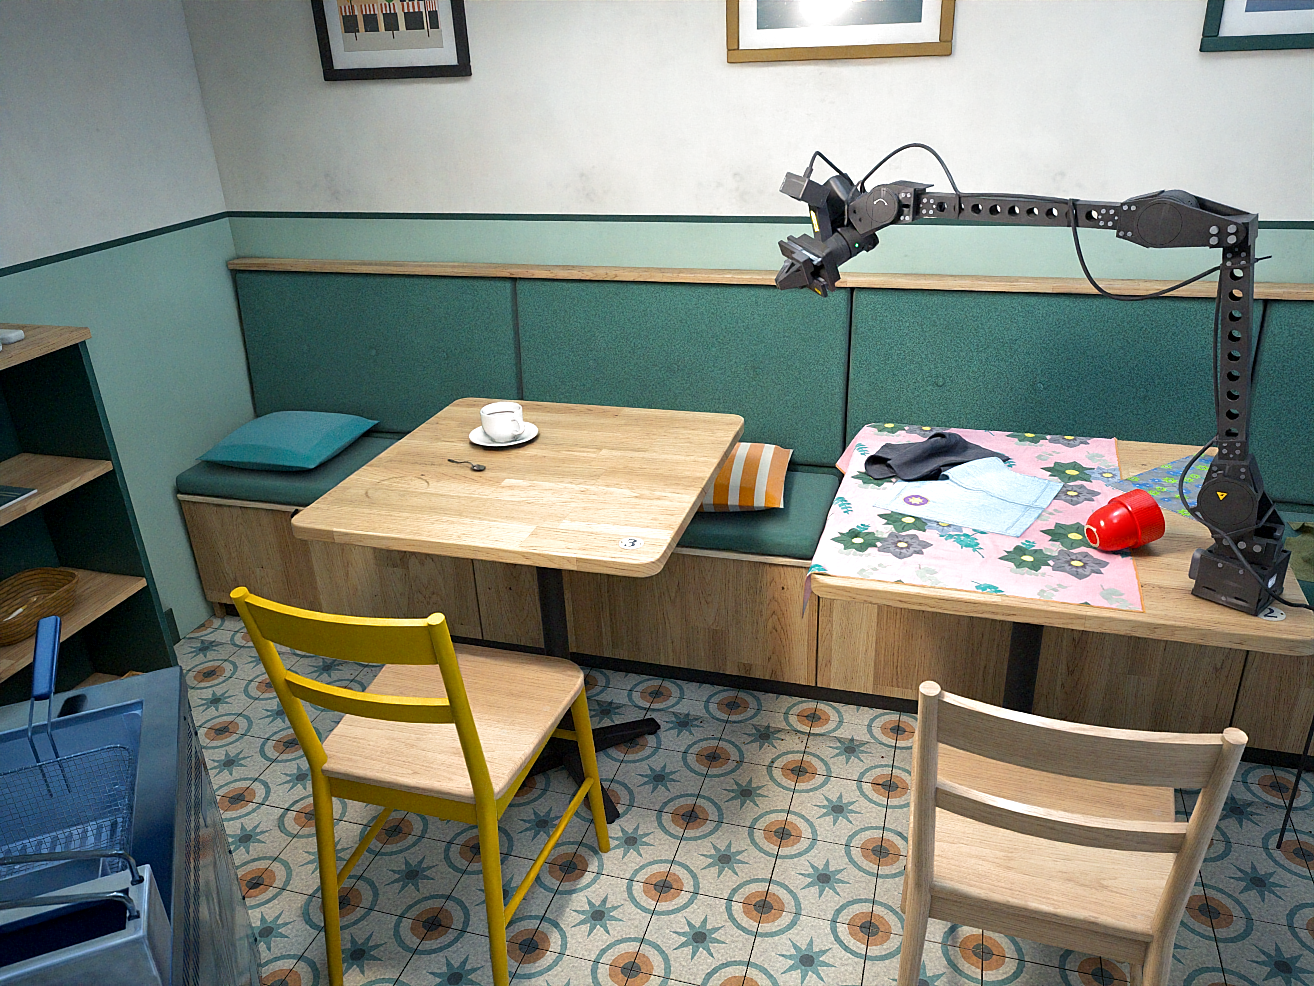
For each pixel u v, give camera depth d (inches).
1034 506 68.42
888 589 59.61
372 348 112.42
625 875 79.08
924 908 54.38
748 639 95.98
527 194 103.11
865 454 77.99
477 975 71.20
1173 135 84.33
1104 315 89.31
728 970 70.74
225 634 114.06
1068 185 88.20
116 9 97.78
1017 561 61.91
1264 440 88.91
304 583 109.97
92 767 59.22
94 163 96.91
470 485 75.91
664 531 67.63
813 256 62.24
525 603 102.11
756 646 96.05
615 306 102.51
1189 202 51.84
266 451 105.79
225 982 54.12
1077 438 79.10
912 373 95.99
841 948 72.02
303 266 111.27
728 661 97.73
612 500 72.44
